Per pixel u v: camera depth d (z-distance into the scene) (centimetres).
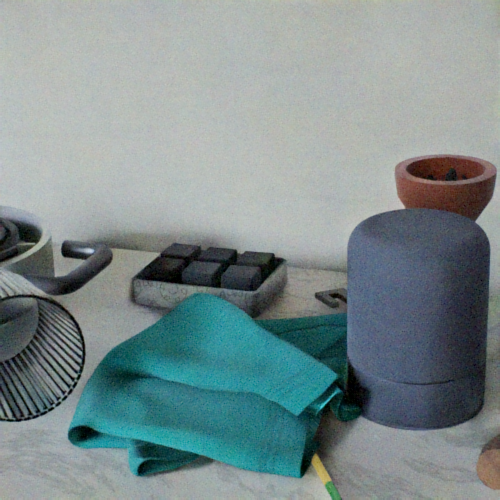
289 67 102.0
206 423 77.7
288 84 102.5
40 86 110.6
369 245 77.0
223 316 87.6
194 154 107.7
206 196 108.7
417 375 77.7
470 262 76.1
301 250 107.3
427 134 99.9
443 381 78.0
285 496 72.7
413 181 88.0
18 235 98.8
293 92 102.6
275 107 103.6
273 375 80.4
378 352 78.2
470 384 79.2
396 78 99.2
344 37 99.5
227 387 81.1
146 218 111.5
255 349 83.9
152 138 108.6
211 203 108.8
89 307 99.0
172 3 103.6
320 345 89.8
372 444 77.9
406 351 77.3
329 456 76.7
